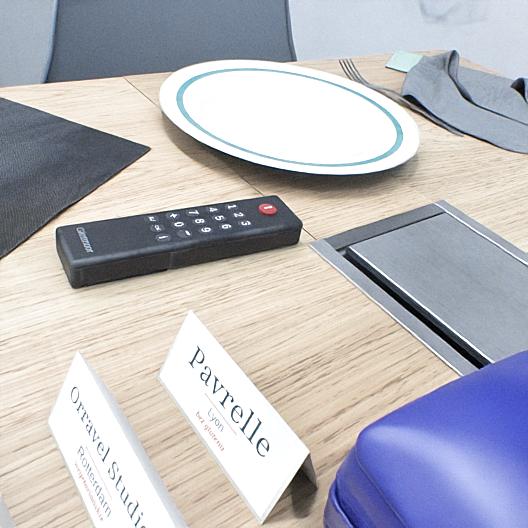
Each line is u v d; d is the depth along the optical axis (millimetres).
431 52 903
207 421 274
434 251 441
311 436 289
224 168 495
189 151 510
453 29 963
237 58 840
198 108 544
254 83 630
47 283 346
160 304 347
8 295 333
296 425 293
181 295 357
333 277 397
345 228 450
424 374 336
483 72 850
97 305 338
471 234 471
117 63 744
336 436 291
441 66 749
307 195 481
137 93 593
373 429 203
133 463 218
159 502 206
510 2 876
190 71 603
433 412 204
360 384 322
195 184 466
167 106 523
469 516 177
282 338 341
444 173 558
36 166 446
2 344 304
